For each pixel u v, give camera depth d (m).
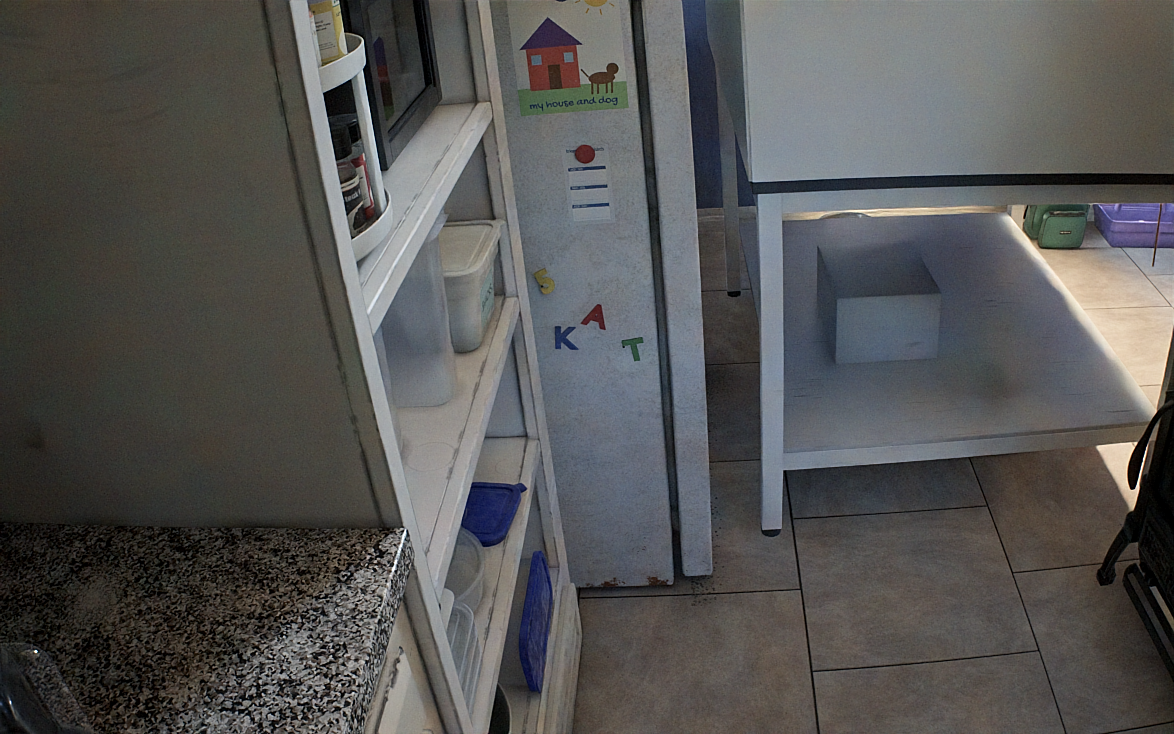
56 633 0.764
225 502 0.871
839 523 2.171
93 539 0.879
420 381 1.223
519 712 1.477
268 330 0.774
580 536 1.974
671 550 1.984
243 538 0.867
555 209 1.625
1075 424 1.989
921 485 2.249
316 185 0.707
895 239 2.873
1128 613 1.795
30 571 0.840
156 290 0.761
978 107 1.632
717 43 2.326
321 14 0.803
